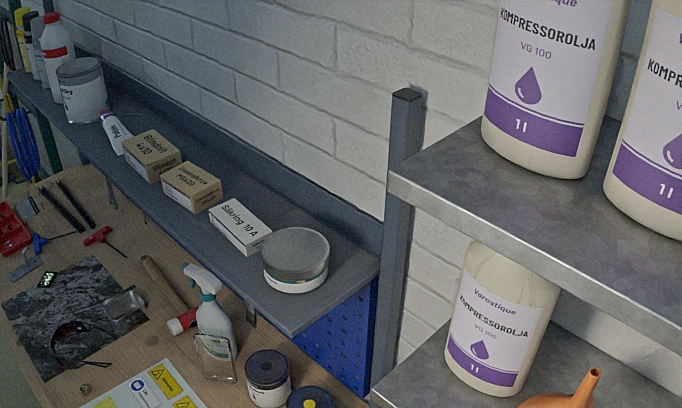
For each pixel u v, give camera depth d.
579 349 0.656
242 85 0.988
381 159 0.808
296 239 0.841
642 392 0.597
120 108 1.308
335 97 0.821
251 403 1.152
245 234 0.887
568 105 0.388
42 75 1.390
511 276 0.503
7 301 1.358
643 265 0.347
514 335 0.536
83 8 1.408
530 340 0.538
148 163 1.021
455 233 0.764
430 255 0.822
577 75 0.372
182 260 1.514
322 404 1.049
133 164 1.080
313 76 0.835
